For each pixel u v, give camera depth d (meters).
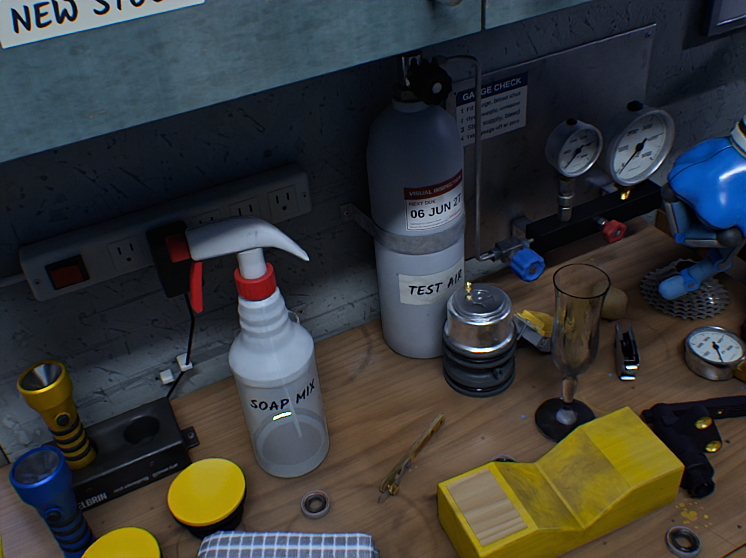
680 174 0.635
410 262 0.871
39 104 0.413
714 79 1.102
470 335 0.857
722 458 0.806
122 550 0.721
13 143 0.417
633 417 0.783
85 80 0.417
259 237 0.677
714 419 0.849
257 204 0.816
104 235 0.758
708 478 0.752
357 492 0.811
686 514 0.757
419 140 0.787
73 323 0.831
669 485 0.740
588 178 1.081
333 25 0.467
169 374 0.914
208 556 0.686
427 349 0.953
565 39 0.937
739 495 0.769
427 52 0.856
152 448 0.826
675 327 0.973
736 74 1.118
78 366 0.863
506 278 1.084
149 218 0.775
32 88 0.407
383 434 0.873
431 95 0.749
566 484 0.754
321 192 0.890
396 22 0.485
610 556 0.727
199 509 0.751
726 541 0.730
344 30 0.472
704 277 0.711
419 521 0.776
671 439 0.795
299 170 0.829
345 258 0.960
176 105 0.448
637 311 1.004
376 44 0.487
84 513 0.820
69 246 0.747
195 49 0.436
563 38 0.934
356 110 0.853
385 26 0.483
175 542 0.781
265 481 0.833
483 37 0.880
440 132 0.794
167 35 0.424
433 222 0.838
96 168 0.751
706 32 1.024
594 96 1.002
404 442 0.861
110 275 0.781
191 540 0.781
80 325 0.836
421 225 0.837
